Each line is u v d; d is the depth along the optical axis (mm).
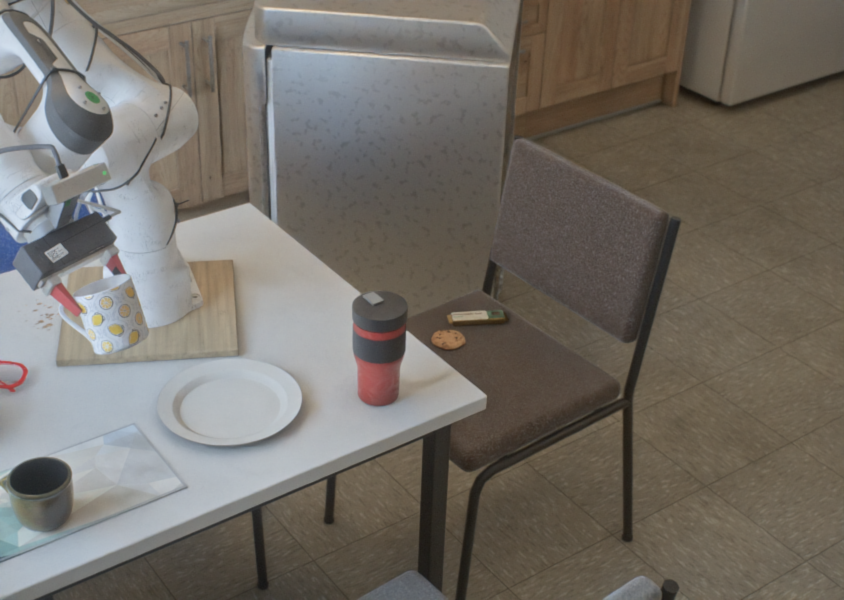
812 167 4582
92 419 2035
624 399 2652
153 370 2152
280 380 2116
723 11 4809
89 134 1757
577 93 4655
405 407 2084
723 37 4845
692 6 4929
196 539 2879
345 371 2165
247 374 2138
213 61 3657
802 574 2837
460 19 2958
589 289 2644
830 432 3274
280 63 3041
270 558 2834
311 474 1953
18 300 2324
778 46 4931
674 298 3804
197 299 2297
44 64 1785
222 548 2856
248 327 2270
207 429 2020
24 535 1803
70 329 2223
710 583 2806
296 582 2774
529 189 2734
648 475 3110
